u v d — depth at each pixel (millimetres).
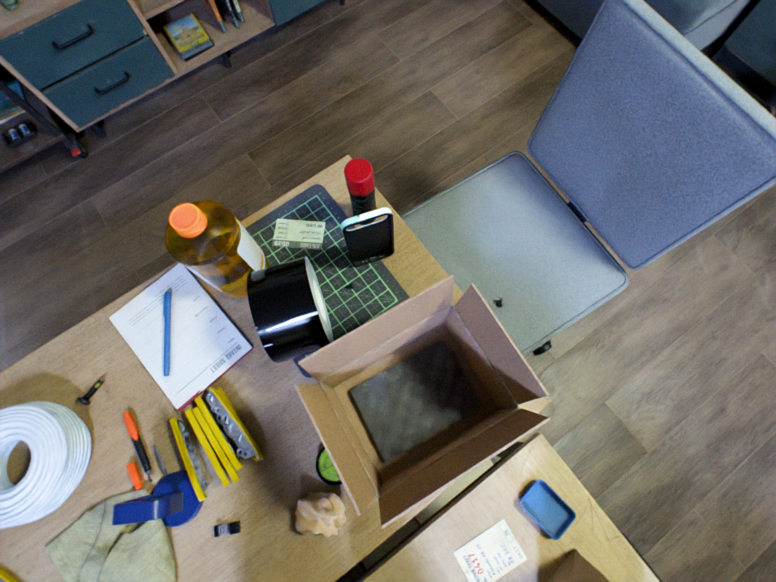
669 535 1249
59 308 1505
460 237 1060
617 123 830
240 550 608
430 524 607
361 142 1693
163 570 586
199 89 1791
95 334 711
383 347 596
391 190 1623
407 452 641
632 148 833
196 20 1703
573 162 985
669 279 1491
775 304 1456
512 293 1000
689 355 1409
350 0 1930
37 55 1325
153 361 688
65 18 1294
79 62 1411
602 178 943
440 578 584
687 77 682
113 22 1379
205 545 611
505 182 1097
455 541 598
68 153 1706
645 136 791
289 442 652
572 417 1356
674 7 1398
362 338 529
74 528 618
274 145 1697
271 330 568
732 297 1467
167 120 1746
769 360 1399
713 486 1287
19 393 684
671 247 878
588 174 969
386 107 1743
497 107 1732
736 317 1445
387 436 637
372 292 721
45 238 1591
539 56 1808
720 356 1406
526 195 1078
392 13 1900
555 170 1052
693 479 1294
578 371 1400
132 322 708
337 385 673
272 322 566
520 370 509
